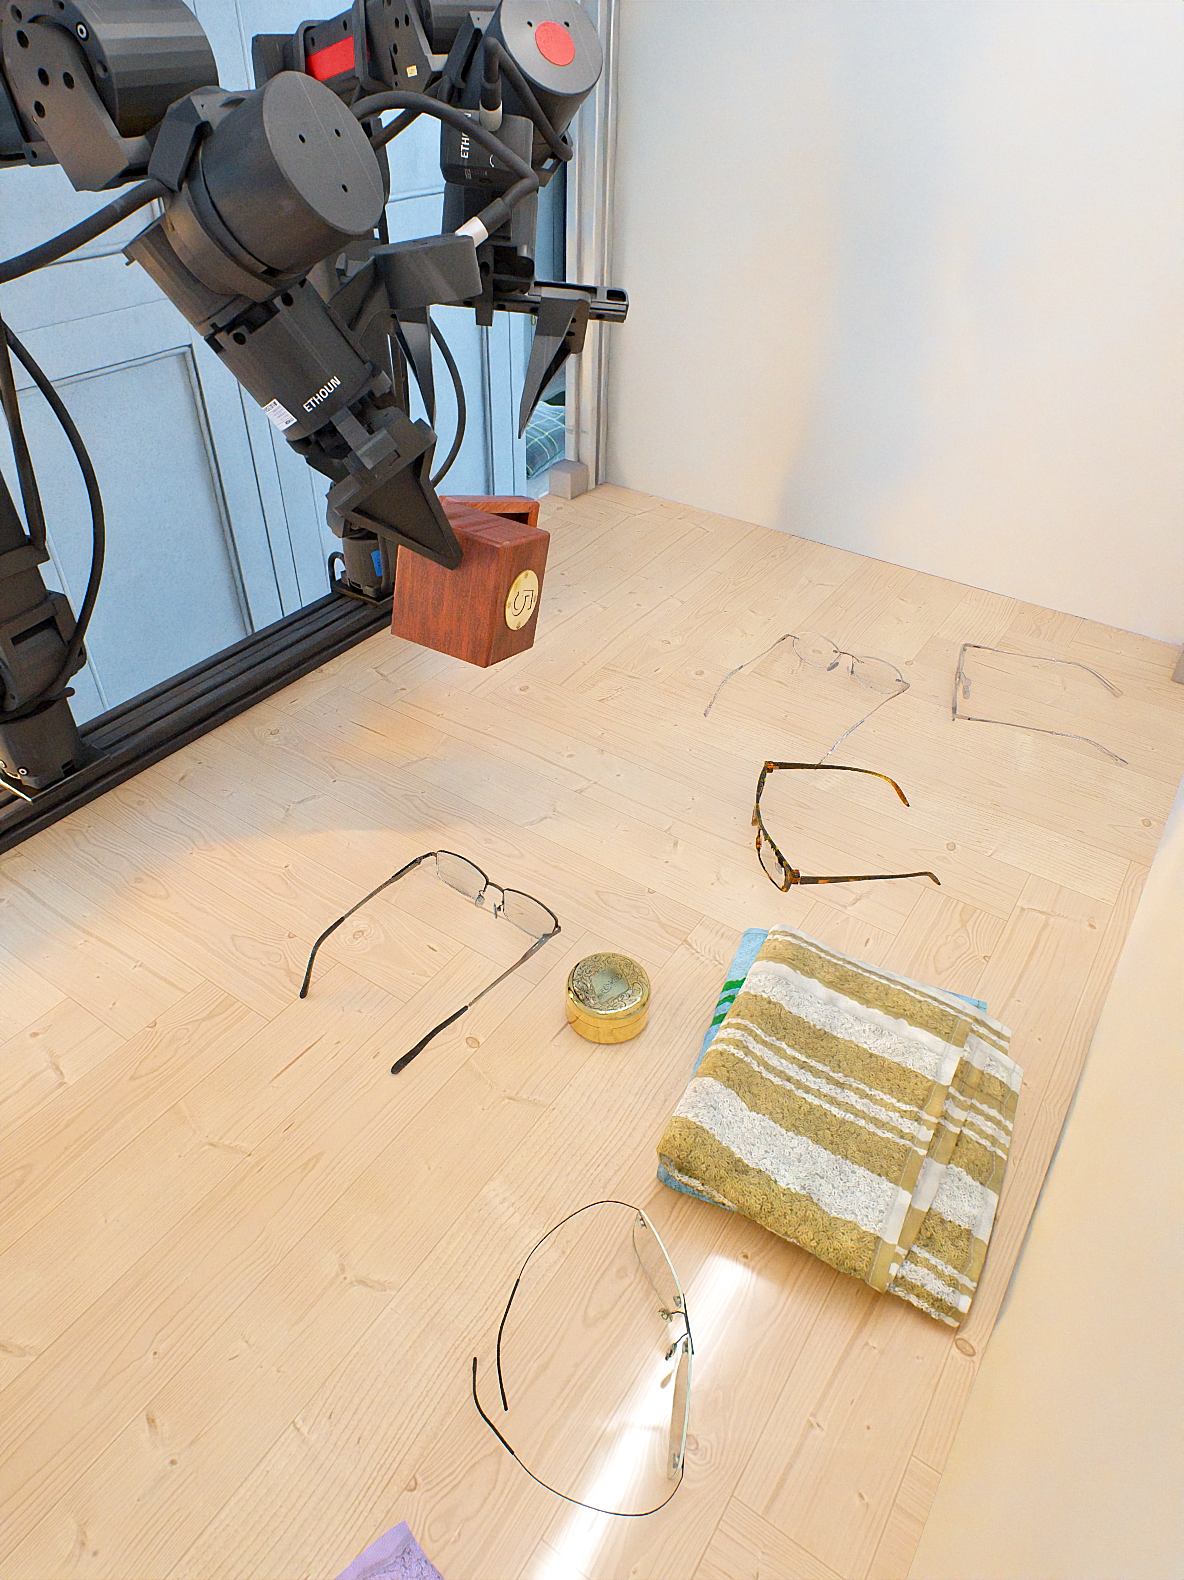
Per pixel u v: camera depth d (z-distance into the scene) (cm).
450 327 180.9
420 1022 65.2
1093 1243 34.2
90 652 145.4
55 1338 49.8
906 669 100.2
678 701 94.9
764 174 104.2
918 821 82.0
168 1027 64.5
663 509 129.0
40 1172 56.6
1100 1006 67.5
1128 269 90.9
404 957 69.5
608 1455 46.4
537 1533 44.0
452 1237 54.2
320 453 51.9
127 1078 61.5
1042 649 103.8
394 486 50.7
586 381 124.5
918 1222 52.5
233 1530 43.8
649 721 92.2
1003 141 91.3
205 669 92.3
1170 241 88.2
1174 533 99.8
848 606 110.1
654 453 129.0
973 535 111.2
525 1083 61.8
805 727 92.0
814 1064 59.6
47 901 72.9
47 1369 48.7
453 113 48.6
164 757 86.0
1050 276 94.6
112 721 86.0
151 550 147.5
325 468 56.4
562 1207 55.7
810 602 110.6
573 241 115.8
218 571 158.8
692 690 96.4
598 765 86.9
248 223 41.2
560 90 53.7
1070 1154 50.6
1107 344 94.8
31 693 71.5
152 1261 52.9
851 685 97.7
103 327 128.6
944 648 103.5
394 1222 54.8
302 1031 64.5
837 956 66.9
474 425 196.3
